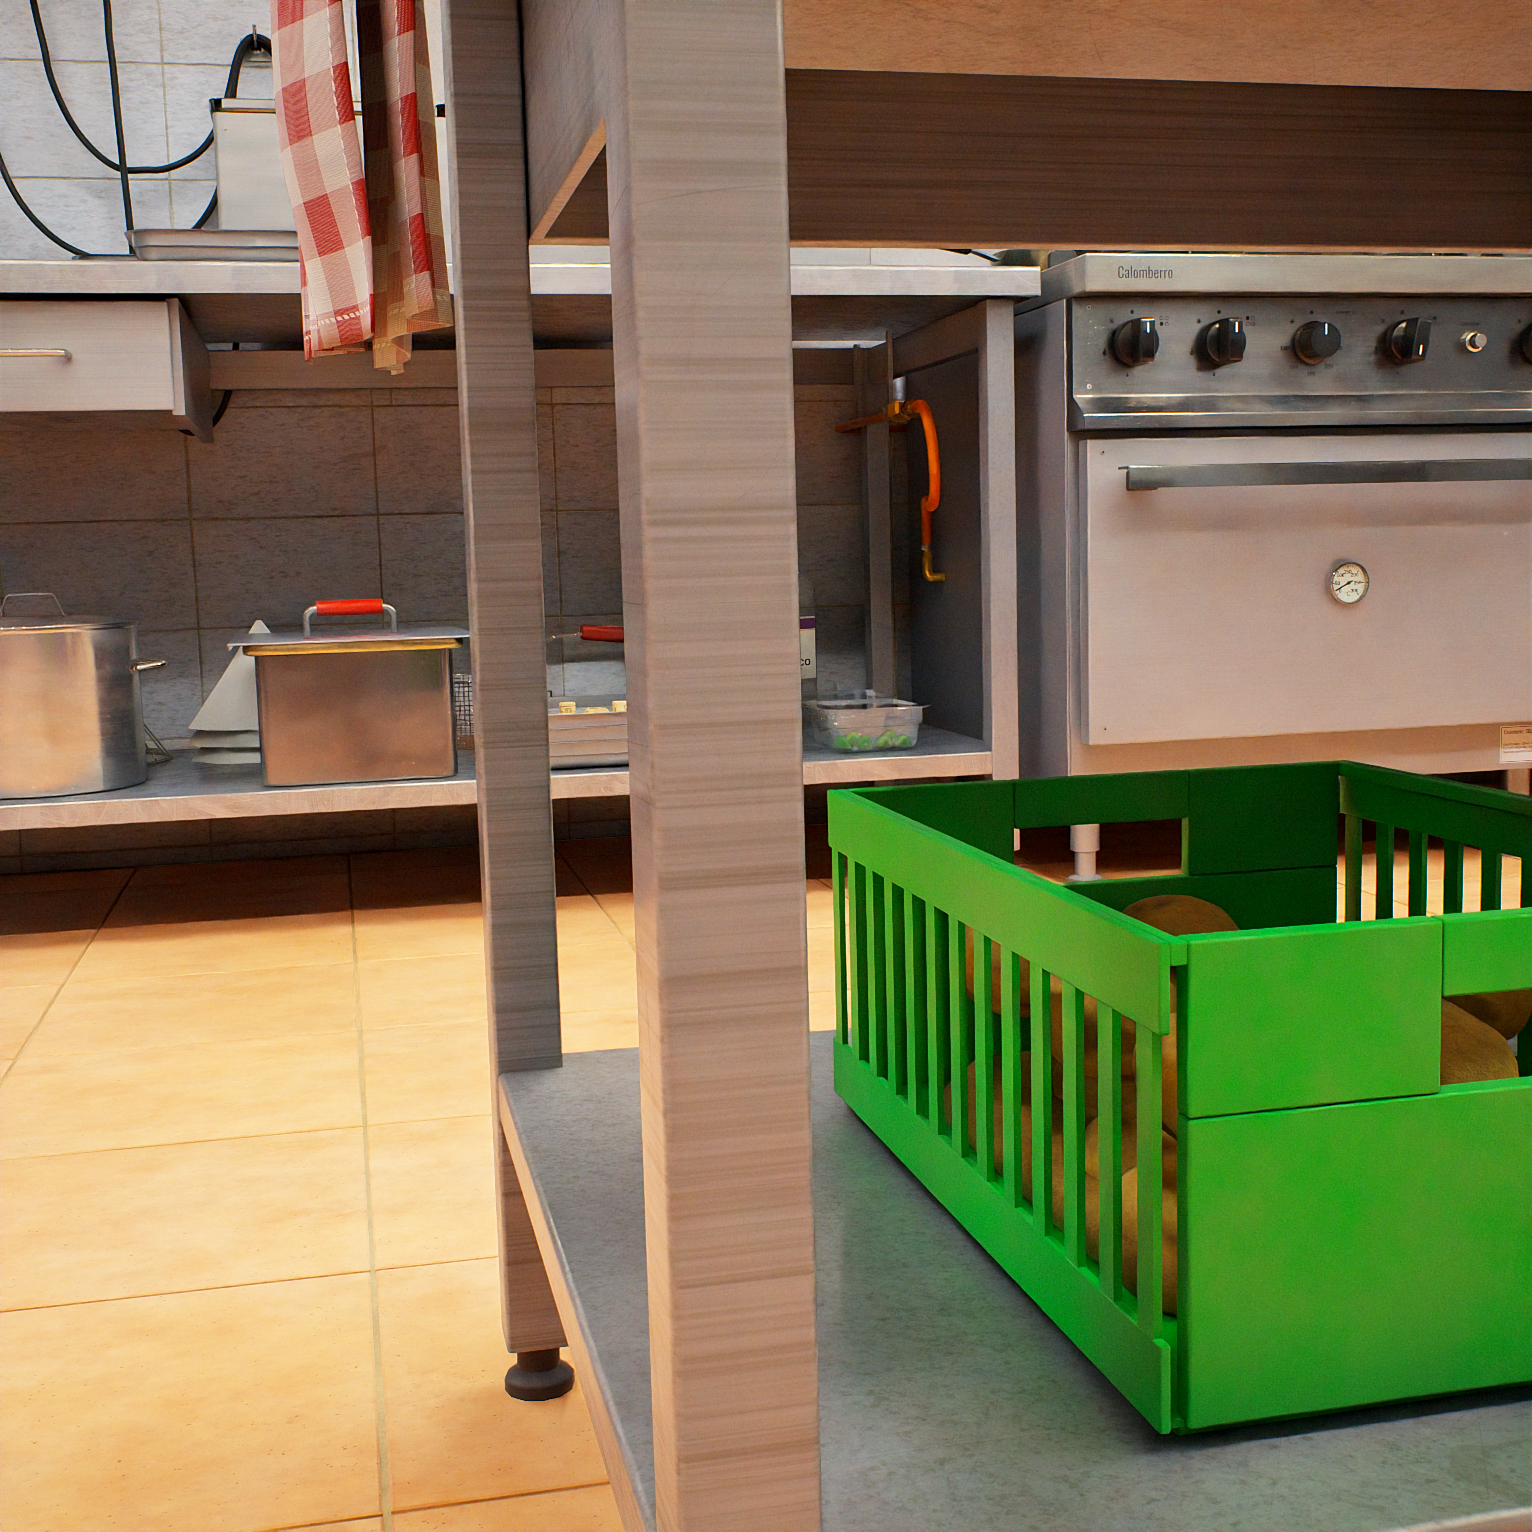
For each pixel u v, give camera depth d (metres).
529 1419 1.067
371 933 2.468
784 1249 0.485
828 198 1.061
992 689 2.615
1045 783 0.980
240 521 3.044
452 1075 1.780
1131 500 2.504
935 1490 0.581
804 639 2.984
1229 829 1.007
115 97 2.876
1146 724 2.544
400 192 0.559
